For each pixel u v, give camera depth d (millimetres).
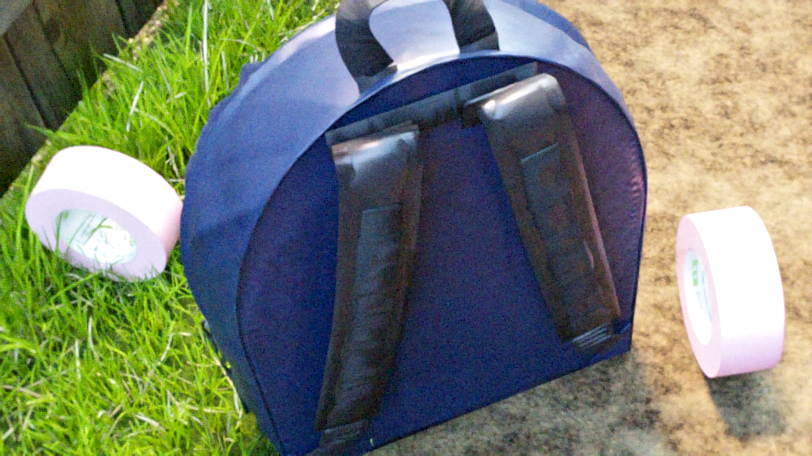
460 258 816
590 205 763
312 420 896
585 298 849
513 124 680
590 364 997
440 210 770
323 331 819
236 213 725
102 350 1047
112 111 1110
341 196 672
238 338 795
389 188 676
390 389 906
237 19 1318
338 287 727
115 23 1210
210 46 1220
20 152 1119
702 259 922
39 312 1039
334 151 667
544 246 777
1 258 1090
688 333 1009
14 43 1072
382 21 737
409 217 704
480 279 843
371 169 666
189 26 1182
